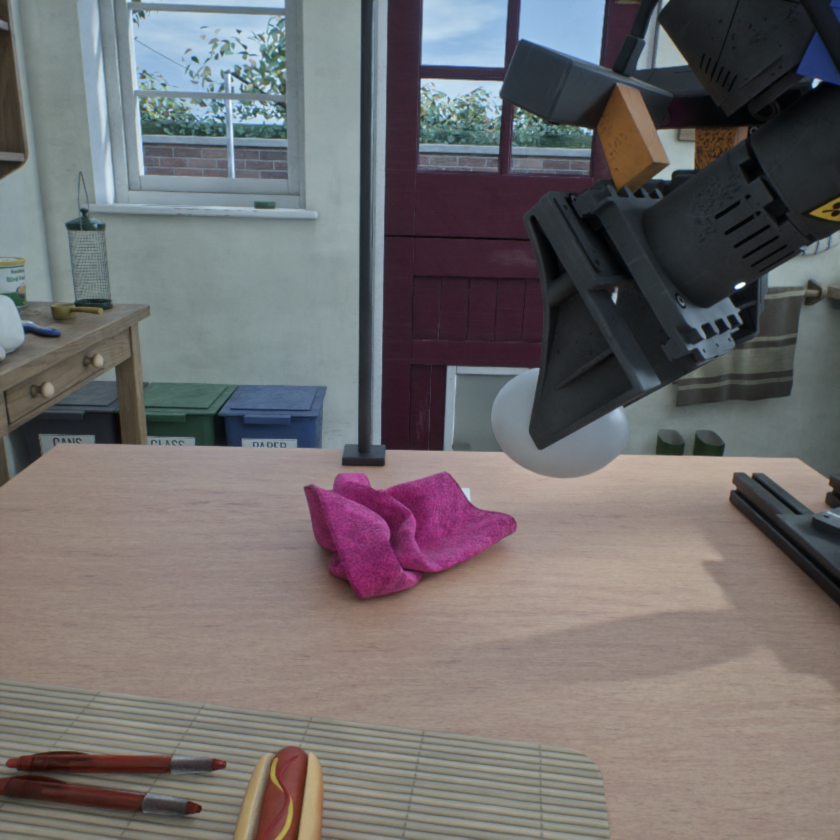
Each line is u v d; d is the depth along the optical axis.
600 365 0.363
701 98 0.459
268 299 2.628
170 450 1.089
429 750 0.519
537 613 0.699
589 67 0.333
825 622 0.699
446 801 0.477
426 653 0.634
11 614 0.672
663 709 0.574
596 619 0.693
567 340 0.371
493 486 0.994
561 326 0.371
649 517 0.914
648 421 2.792
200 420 2.315
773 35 0.290
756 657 0.643
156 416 2.272
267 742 0.522
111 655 0.619
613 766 0.516
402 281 2.658
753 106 0.319
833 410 2.794
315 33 2.378
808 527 0.789
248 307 2.635
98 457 1.053
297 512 0.898
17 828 0.447
